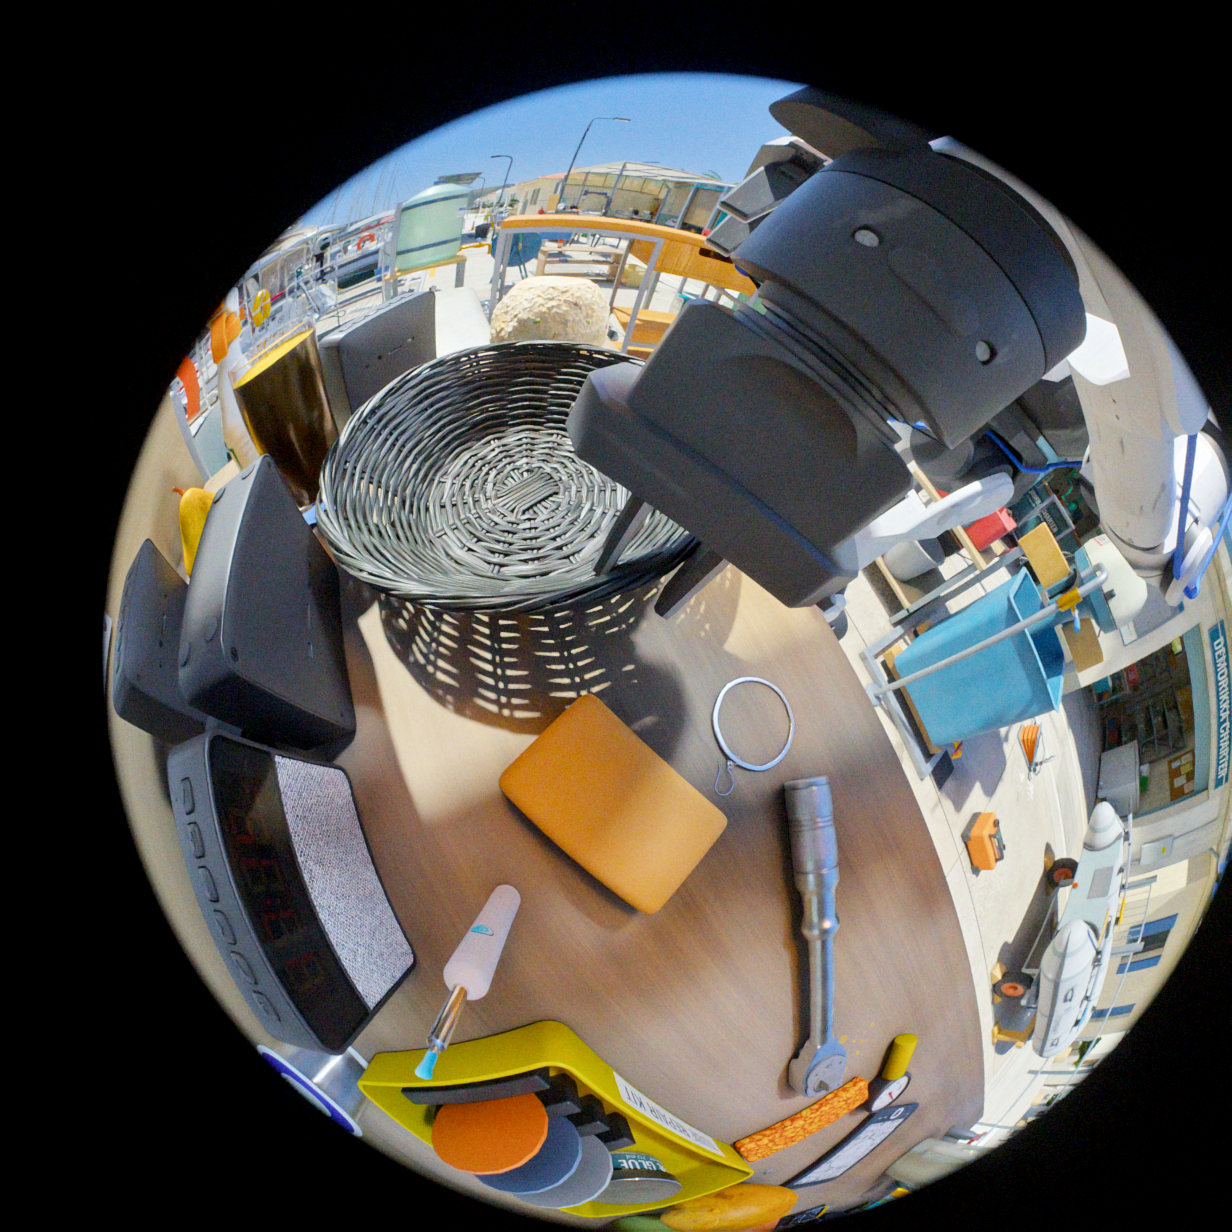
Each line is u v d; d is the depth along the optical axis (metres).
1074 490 3.396
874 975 0.172
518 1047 0.086
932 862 0.221
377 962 0.072
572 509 0.223
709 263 0.802
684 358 0.075
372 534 0.135
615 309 1.204
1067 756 2.213
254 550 0.063
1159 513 0.052
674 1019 0.133
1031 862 1.502
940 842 1.273
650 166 2.912
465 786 0.151
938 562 1.409
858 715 0.244
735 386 0.078
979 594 2.218
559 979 0.128
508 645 0.184
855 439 0.077
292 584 0.096
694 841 0.147
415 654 0.164
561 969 0.130
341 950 0.056
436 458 0.194
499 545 0.198
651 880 0.135
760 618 0.244
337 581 0.152
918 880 0.211
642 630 0.213
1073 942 0.592
